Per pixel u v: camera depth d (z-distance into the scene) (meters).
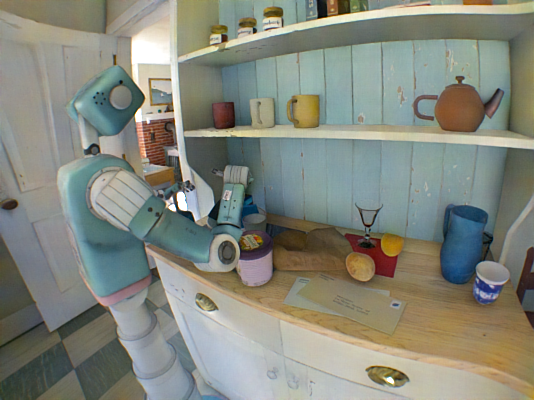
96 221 0.372
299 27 0.570
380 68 0.704
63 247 1.240
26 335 1.155
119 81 0.398
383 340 0.407
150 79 4.486
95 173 0.369
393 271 0.615
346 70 0.755
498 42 0.523
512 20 0.375
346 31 0.586
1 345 1.123
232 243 0.499
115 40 1.498
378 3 0.655
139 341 0.454
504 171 0.594
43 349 1.072
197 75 0.890
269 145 0.961
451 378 0.355
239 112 0.996
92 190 0.352
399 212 0.776
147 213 0.360
